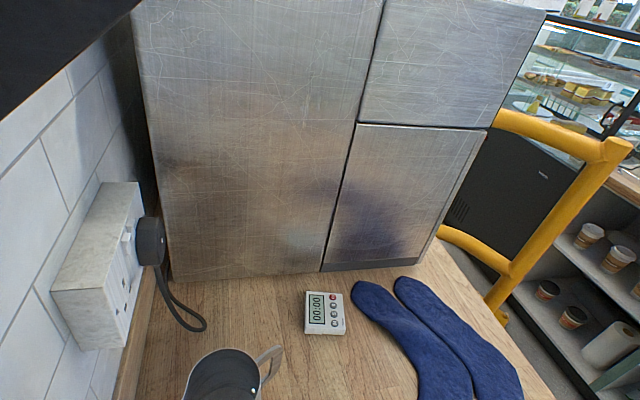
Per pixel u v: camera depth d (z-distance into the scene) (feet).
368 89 1.414
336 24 1.221
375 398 1.591
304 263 2.026
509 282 5.143
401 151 1.661
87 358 1.010
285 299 1.965
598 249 5.275
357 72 1.353
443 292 2.218
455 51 1.396
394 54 1.343
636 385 4.824
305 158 1.553
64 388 0.863
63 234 0.875
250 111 1.349
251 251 1.853
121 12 0.401
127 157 1.478
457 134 1.678
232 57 1.207
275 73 1.279
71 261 0.876
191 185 1.499
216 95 1.278
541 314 5.639
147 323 1.679
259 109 1.353
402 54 1.350
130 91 1.548
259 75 1.269
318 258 2.027
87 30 0.404
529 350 5.472
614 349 4.676
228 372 1.415
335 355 1.733
